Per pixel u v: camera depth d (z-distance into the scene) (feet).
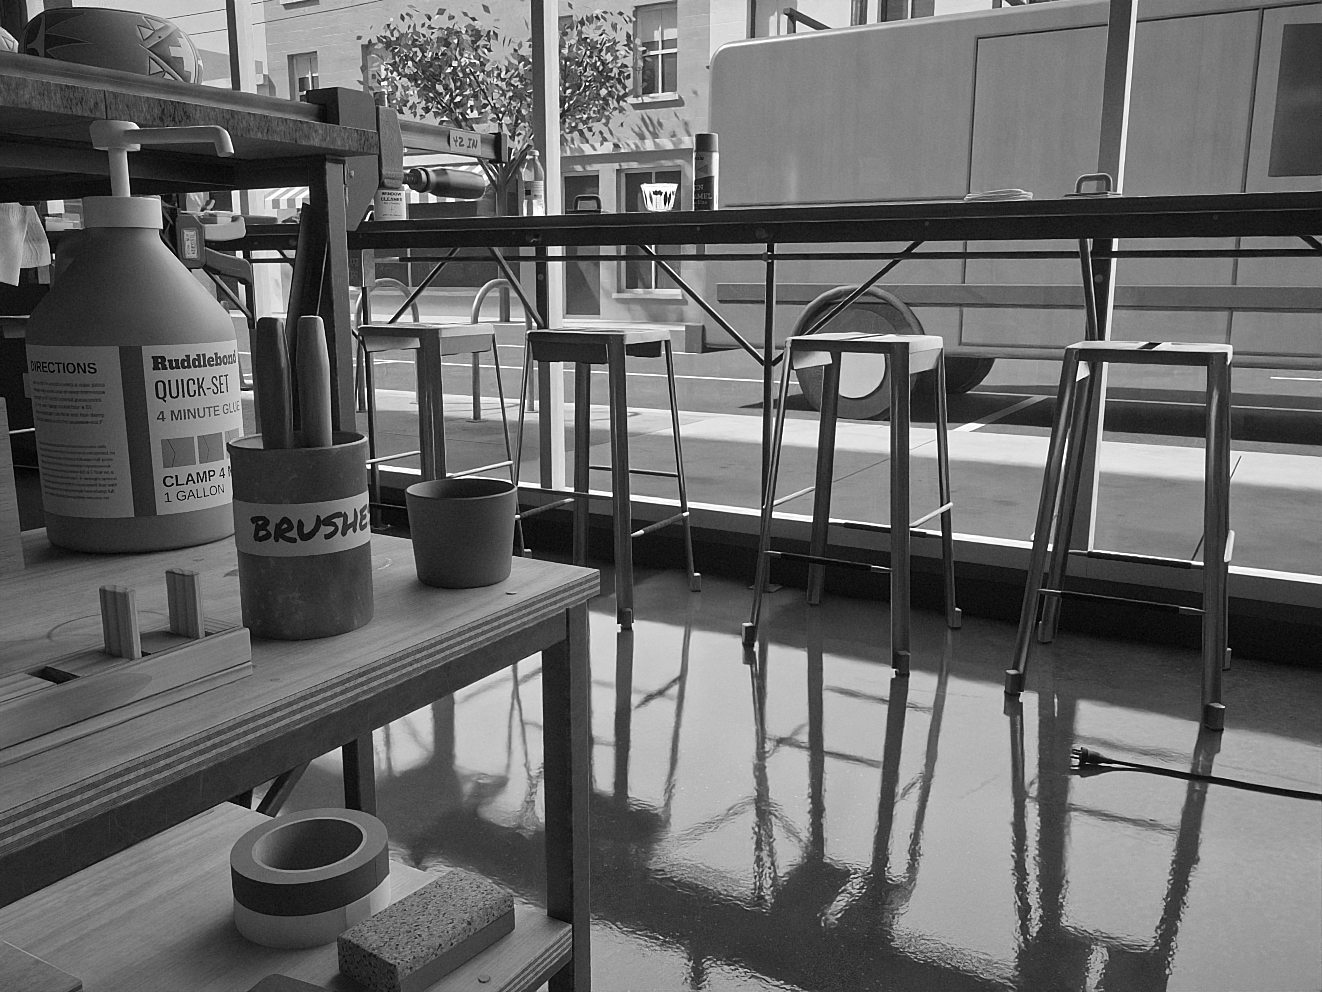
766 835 5.984
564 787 2.601
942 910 5.279
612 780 6.632
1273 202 7.208
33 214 7.593
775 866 5.670
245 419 23.195
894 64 21.718
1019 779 6.655
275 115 4.118
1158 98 19.496
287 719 1.808
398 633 2.119
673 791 6.492
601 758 6.934
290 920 2.540
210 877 2.855
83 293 2.620
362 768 4.671
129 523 2.676
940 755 6.987
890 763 6.871
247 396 27.549
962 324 21.902
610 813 6.225
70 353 2.590
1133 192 19.951
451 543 2.383
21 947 2.557
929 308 22.181
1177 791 6.504
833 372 9.526
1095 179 8.104
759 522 10.896
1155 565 9.096
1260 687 8.154
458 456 18.484
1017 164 20.873
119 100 3.289
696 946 4.992
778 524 10.793
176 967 2.484
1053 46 20.213
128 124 2.695
